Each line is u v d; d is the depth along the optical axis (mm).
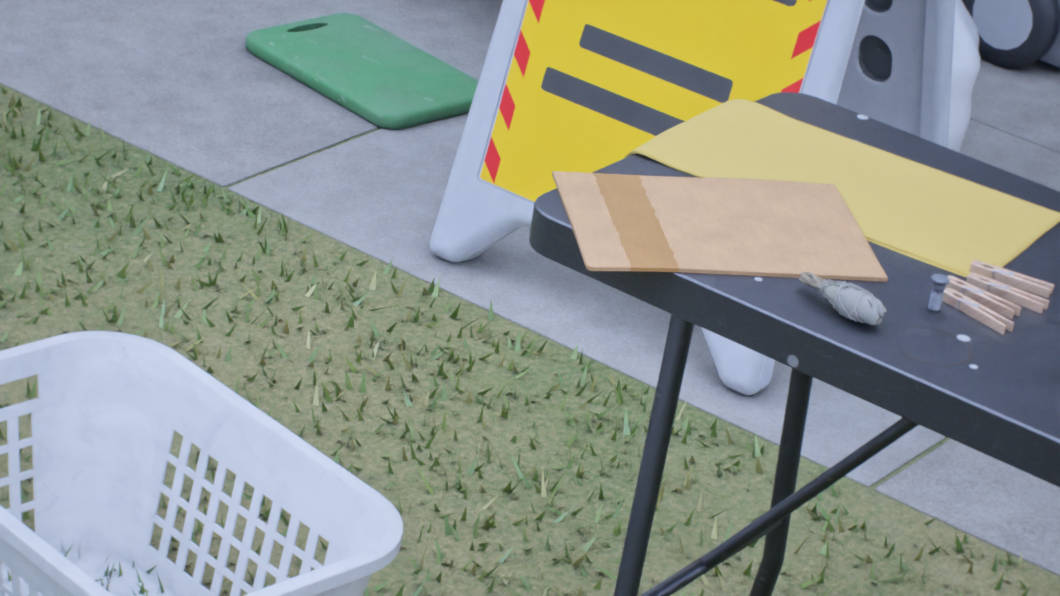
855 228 2965
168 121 4761
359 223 4513
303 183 4616
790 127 3191
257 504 3404
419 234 4506
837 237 2943
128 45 5021
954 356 2752
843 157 3135
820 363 2763
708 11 4135
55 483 3548
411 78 4977
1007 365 2749
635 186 2994
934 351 2756
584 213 2920
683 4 4156
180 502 3504
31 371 3477
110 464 3562
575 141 4271
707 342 4183
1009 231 3017
